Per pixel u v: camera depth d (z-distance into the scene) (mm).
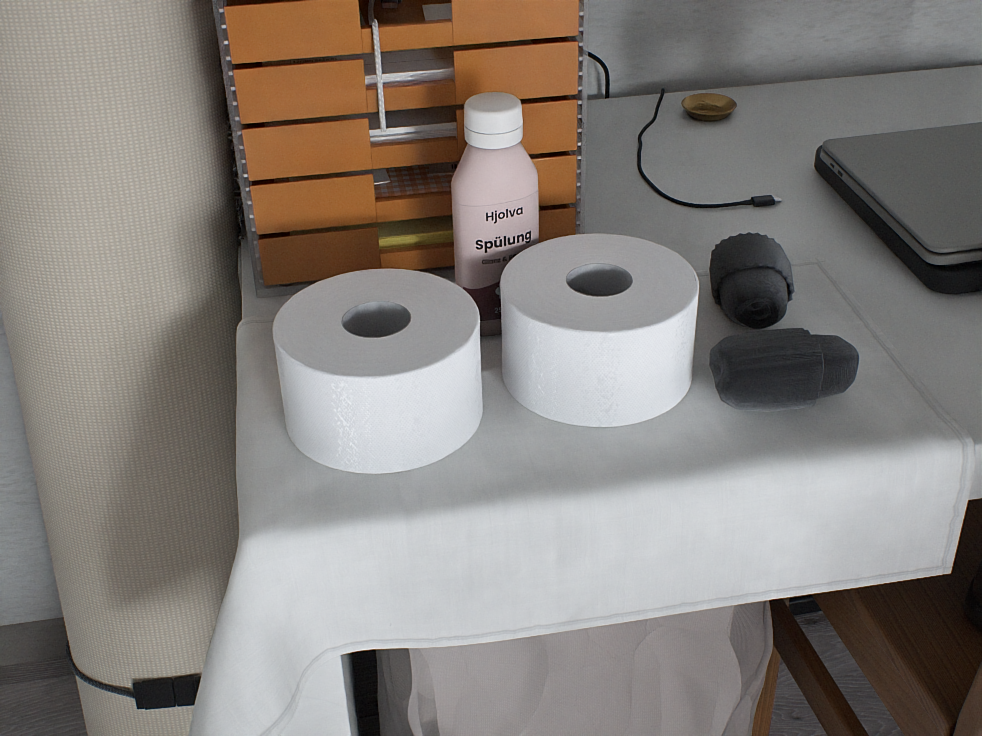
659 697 1135
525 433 872
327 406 816
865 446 847
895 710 1101
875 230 1089
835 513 853
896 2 1391
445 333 836
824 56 1412
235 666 787
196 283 1071
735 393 859
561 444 861
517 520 810
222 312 1102
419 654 1068
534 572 834
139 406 1084
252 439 871
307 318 856
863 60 1423
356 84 946
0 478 1537
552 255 920
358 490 825
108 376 1069
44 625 1665
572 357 847
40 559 1615
